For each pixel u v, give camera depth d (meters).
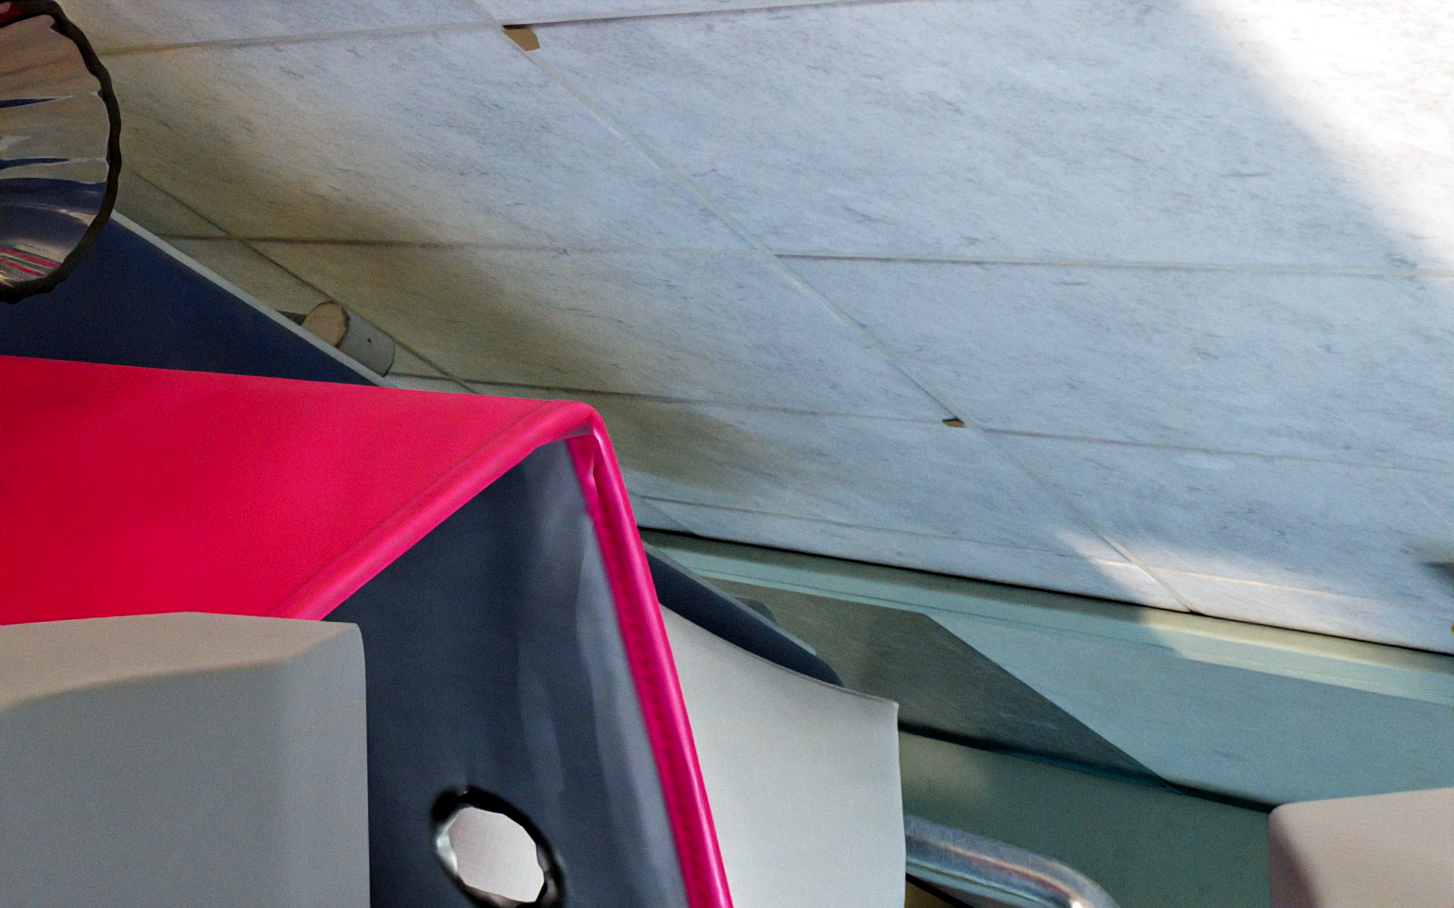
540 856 0.513
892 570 1.262
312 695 0.113
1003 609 1.224
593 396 1.132
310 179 0.946
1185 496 0.963
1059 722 2.354
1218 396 0.835
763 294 0.894
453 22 0.736
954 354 0.887
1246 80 0.601
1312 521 0.938
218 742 0.101
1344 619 1.061
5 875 0.088
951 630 2.112
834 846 0.885
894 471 1.078
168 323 0.753
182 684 0.098
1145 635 1.172
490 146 0.835
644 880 0.490
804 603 2.217
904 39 0.641
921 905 2.823
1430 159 0.611
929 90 0.668
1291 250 0.694
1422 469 0.839
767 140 0.744
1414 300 0.699
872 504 1.152
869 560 1.271
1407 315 0.711
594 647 0.474
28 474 0.493
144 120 0.944
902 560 1.245
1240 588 1.070
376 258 1.025
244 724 0.103
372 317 1.128
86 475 0.484
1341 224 0.666
